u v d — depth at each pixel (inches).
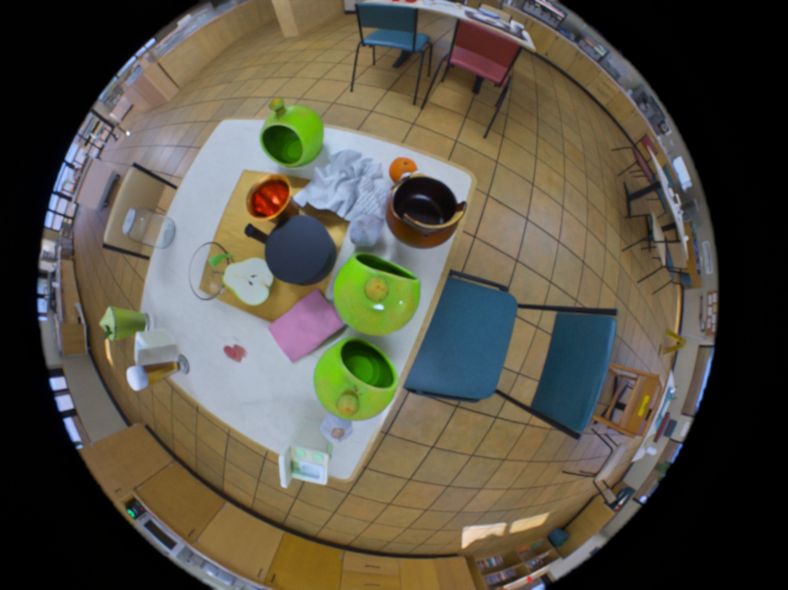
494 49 20.18
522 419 43.67
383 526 41.70
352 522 41.77
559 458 42.64
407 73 48.52
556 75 51.54
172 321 15.34
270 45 50.76
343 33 50.65
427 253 15.69
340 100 47.66
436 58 49.35
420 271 15.63
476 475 42.84
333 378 10.88
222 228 15.70
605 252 46.05
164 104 50.11
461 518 41.74
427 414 43.87
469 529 41.22
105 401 33.26
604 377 12.40
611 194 47.27
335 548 36.55
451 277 27.86
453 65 32.70
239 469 42.49
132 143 49.01
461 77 48.74
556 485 41.78
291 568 20.58
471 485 42.65
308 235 12.58
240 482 42.15
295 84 48.26
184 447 42.39
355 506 42.25
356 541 41.04
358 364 15.03
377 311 10.94
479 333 27.32
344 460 14.88
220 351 15.27
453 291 27.47
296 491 42.38
